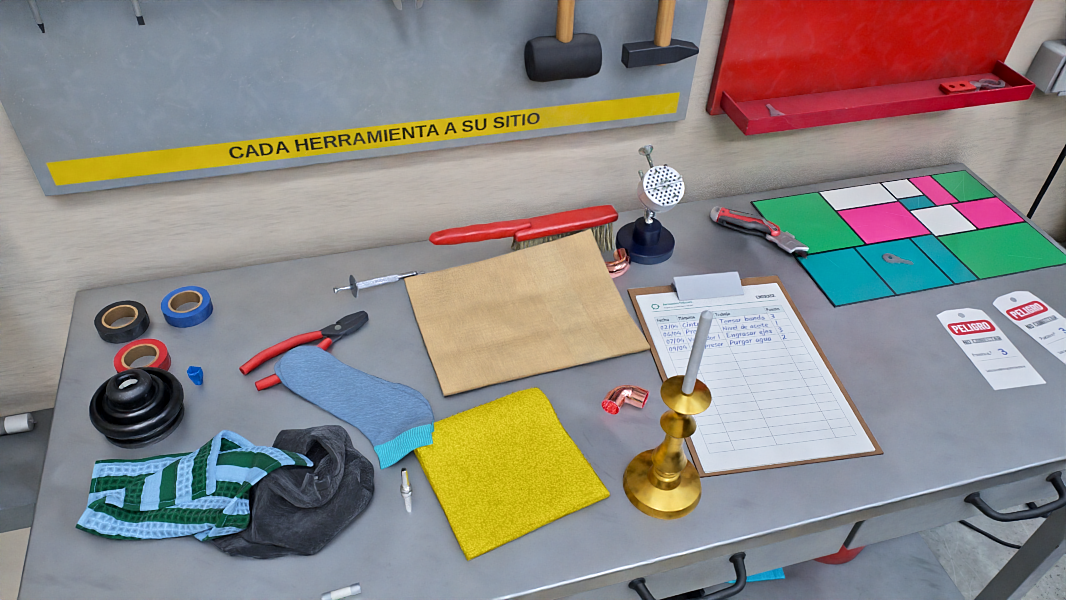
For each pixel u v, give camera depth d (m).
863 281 1.154
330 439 0.839
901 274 1.169
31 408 1.219
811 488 0.894
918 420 0.972
